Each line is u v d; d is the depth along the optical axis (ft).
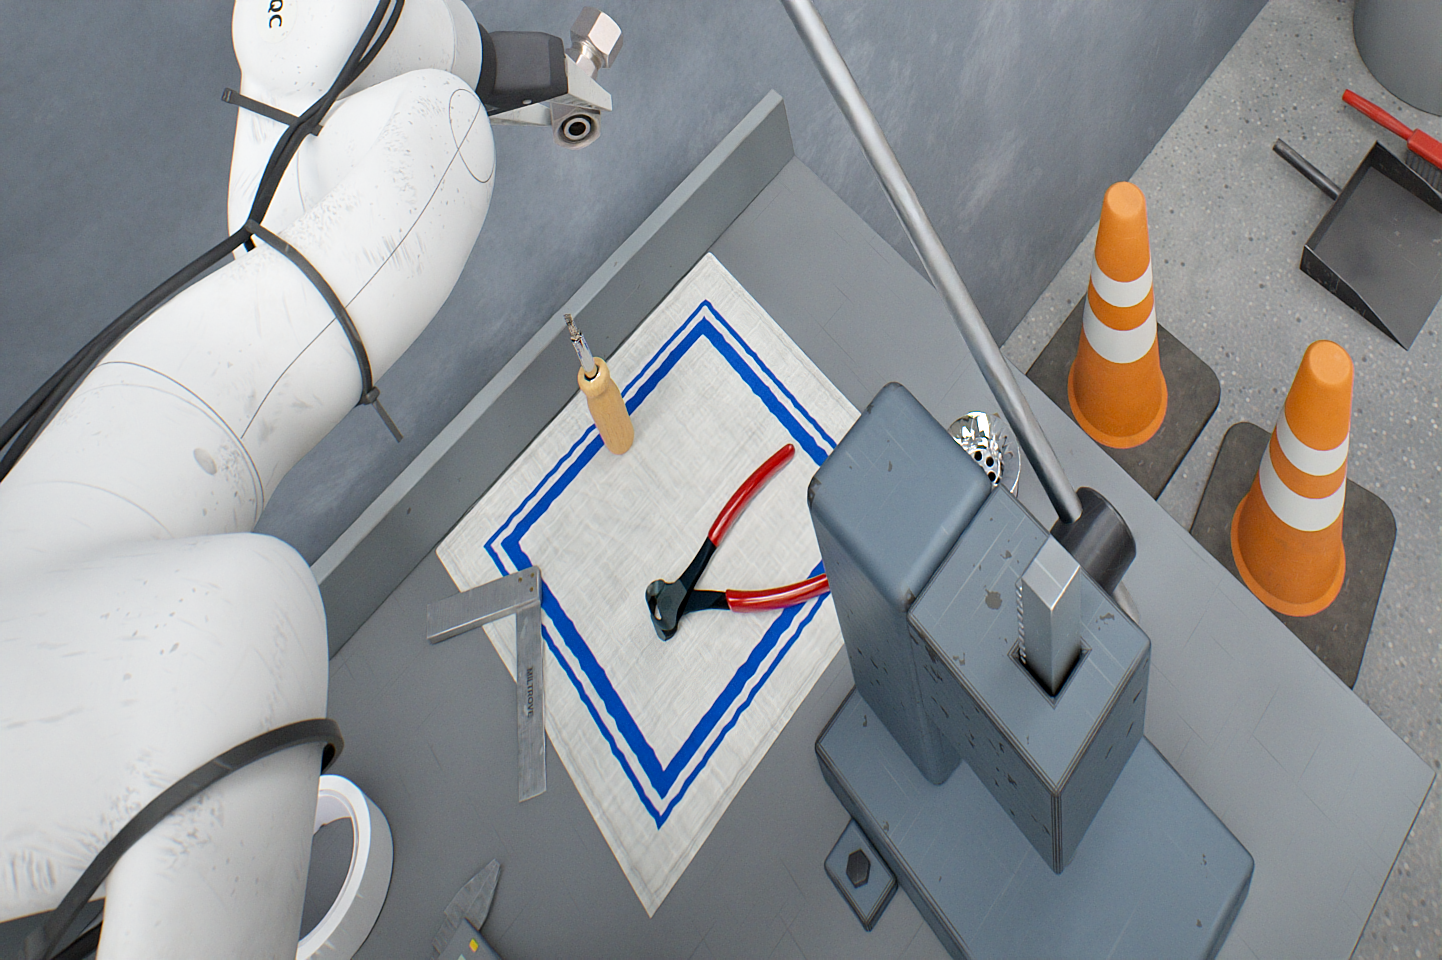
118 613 1.373
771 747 3.321
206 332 1.747
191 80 2.849
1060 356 6.988
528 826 3.298
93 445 1.585
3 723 1.335
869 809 3.024
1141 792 2.971
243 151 2.160
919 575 2.412
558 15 3.587
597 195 4.013
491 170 2.202
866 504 2.497
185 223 2.977
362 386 1.898
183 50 2.809
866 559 2.446
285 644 1.442
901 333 3.949
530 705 3.450
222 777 1.329
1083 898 2.870
